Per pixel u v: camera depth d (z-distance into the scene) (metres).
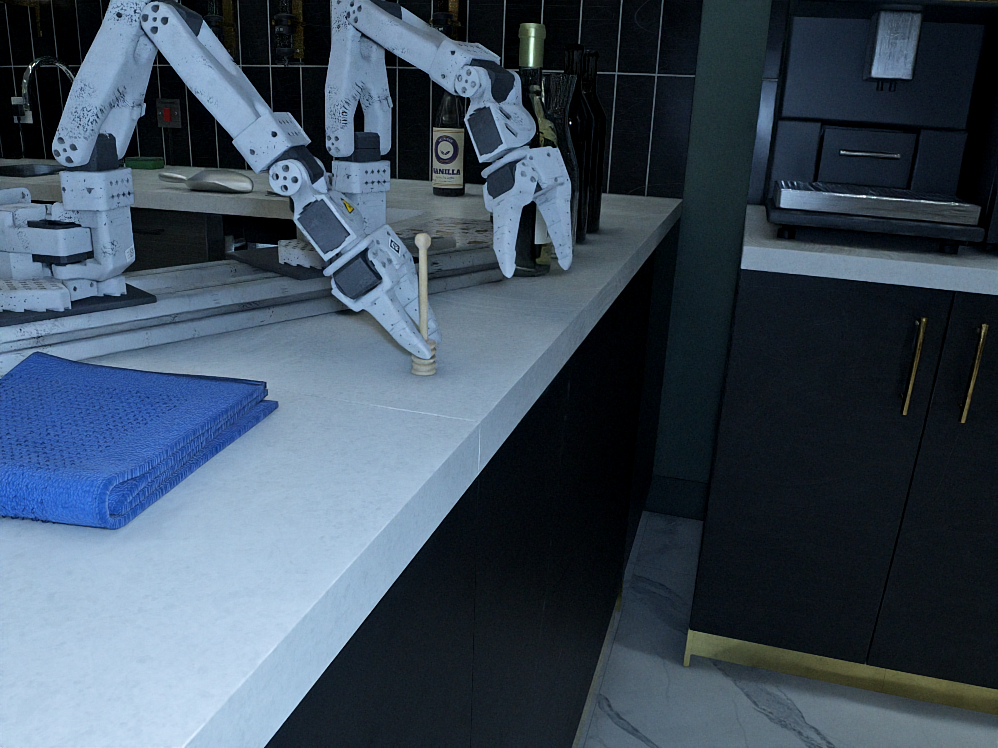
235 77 0.547
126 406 0.473
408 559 0.428
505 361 0.651
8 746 0.243
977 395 1.280
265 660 0.293
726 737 1.438
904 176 1.480
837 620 1.478
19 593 0.321
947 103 1.422
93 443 0.420
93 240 0.592
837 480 1.396
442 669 0.516
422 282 0.590
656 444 2.199
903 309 1.275
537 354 0.673
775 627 1.521
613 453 1.264
